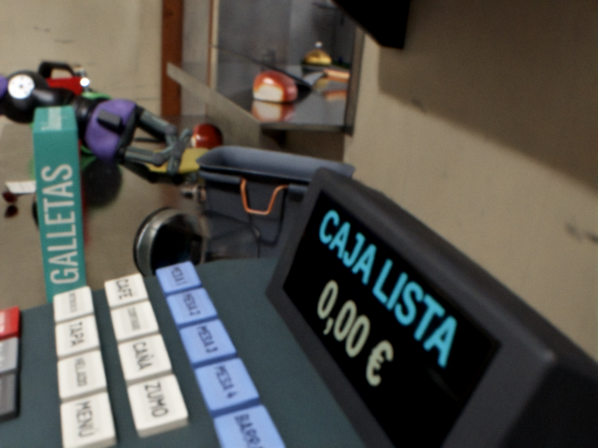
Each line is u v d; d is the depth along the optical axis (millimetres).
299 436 332
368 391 324
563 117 548
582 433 252
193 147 1468
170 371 386
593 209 538
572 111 535
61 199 690
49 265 735
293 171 909
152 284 485
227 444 325
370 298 331
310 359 385
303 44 5289
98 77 2563
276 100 1142
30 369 418
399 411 299
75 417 359
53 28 2384
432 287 286
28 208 1088
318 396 357
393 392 305
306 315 392
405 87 817
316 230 392
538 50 557
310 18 5147
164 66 2535
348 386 344
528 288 652
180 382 382
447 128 743
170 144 828
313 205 403
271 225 874
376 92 896
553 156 575
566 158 558
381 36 782
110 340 430
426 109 779
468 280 269
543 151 587
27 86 783
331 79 1401
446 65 715
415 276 298
